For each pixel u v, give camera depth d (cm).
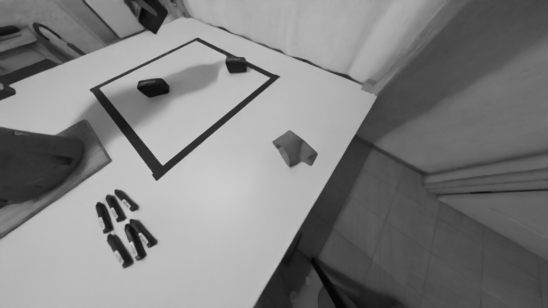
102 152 43.0
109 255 30.7
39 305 27.1
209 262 29.5
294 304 78.7
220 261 29.5
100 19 251.3
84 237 32.7
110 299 27.1
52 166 36.8
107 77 66.1
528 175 62.9
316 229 96.5
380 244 90.9
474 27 50.9
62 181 38.6
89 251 31.3
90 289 28.0
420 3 33.9
